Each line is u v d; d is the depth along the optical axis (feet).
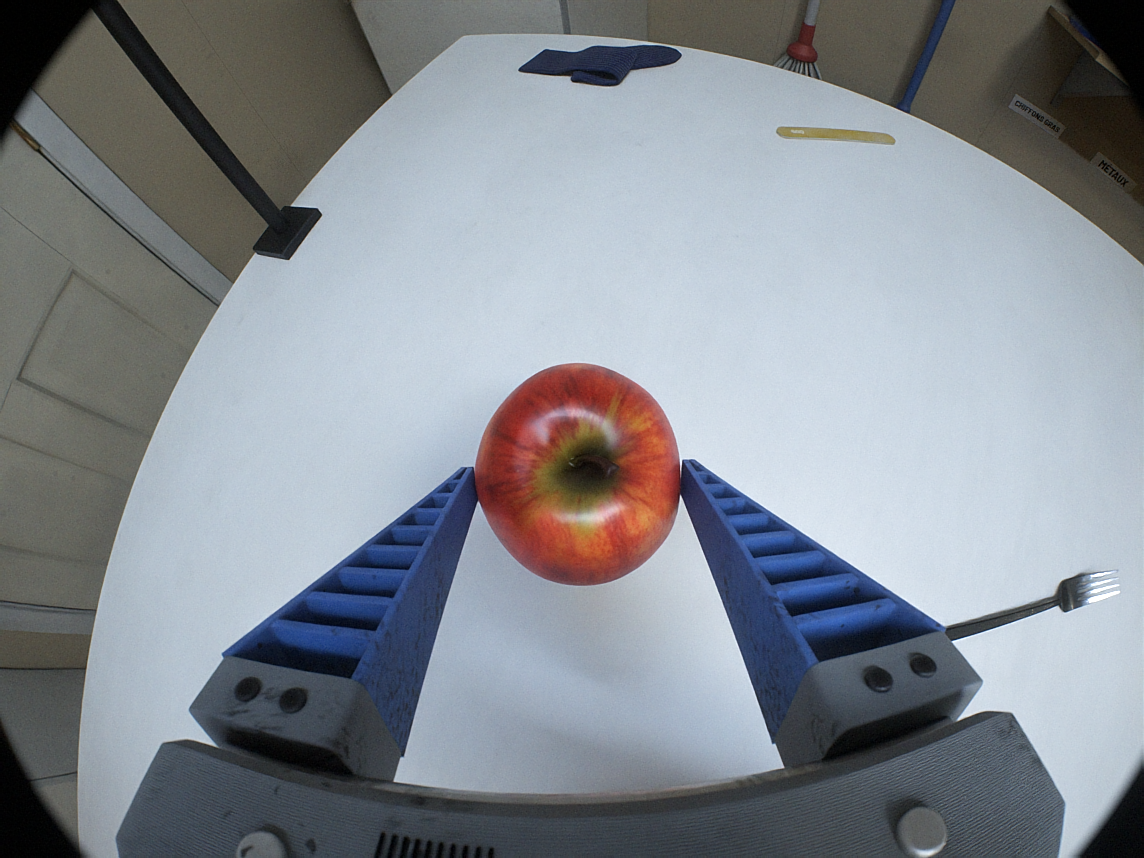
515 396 0.410
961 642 0.665
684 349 0.924
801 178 1.064
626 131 1.176
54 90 0.747
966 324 0.881
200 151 1.809
